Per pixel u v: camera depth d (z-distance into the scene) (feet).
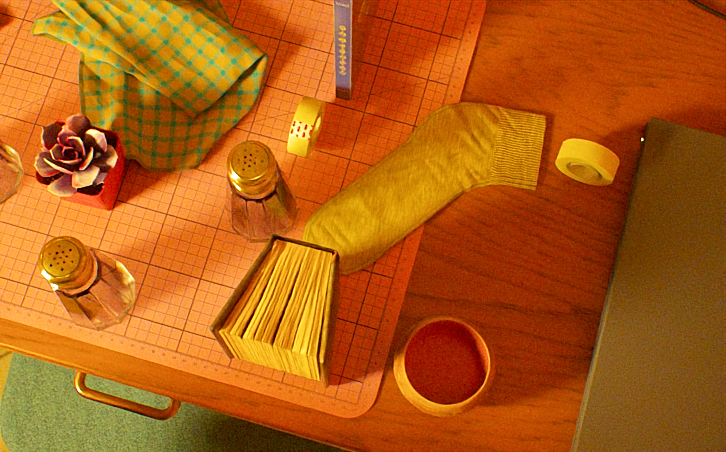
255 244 3.290
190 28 3.377
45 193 3.332
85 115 3.386
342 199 3.314
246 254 3.282
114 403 3.368
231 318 2.752
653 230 3.240
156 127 3.387
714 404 3.101
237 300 2.775
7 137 3.380
